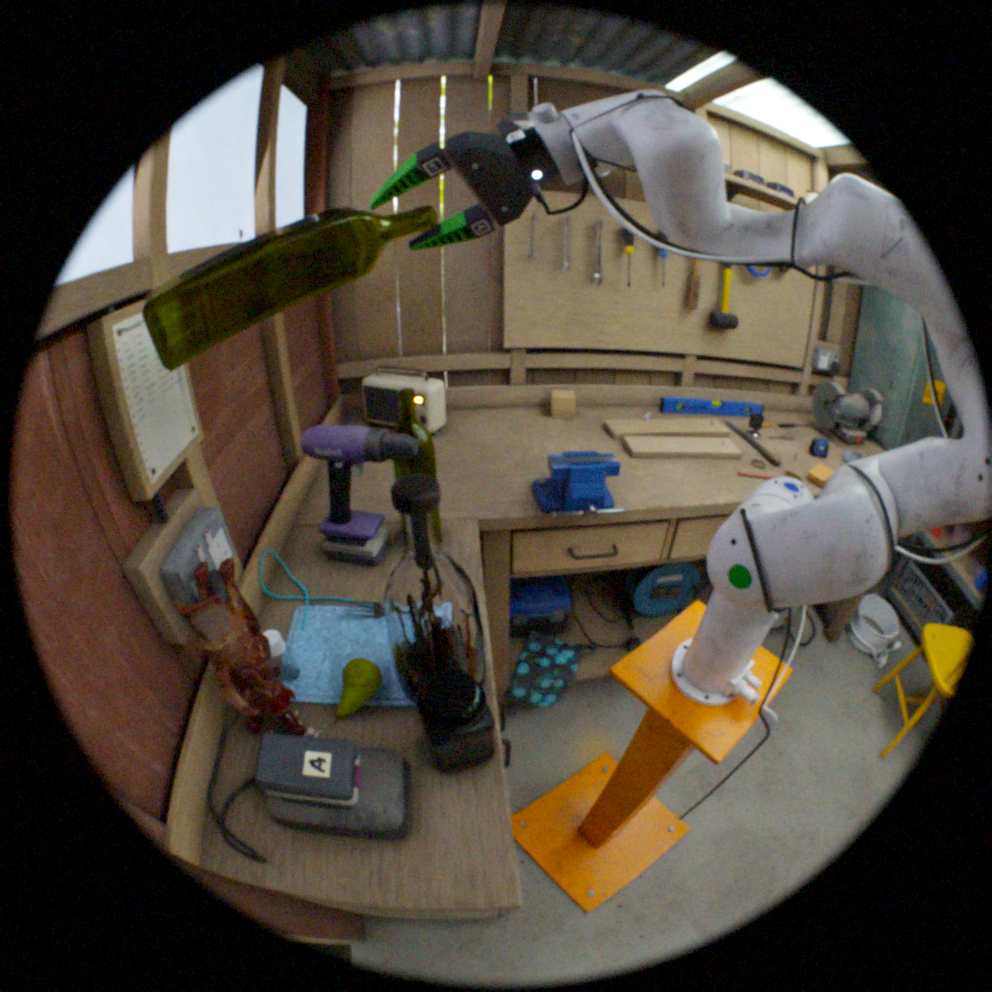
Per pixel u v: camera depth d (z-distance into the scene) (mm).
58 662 239
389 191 341
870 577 260
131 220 326
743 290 1315
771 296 1327
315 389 1282
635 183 1154
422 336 1393
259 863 329
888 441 1331
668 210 295
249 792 417
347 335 1356
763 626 451
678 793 1154
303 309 1124
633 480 1095
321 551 858
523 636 1540
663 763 638
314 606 725
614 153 292
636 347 1418
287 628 682
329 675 606
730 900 749
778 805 1017
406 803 414
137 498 423
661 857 955
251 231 787
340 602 743
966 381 192
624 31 622
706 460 1194
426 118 984
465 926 784
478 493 1042
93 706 277
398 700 579
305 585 773
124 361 356
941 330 226
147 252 360
